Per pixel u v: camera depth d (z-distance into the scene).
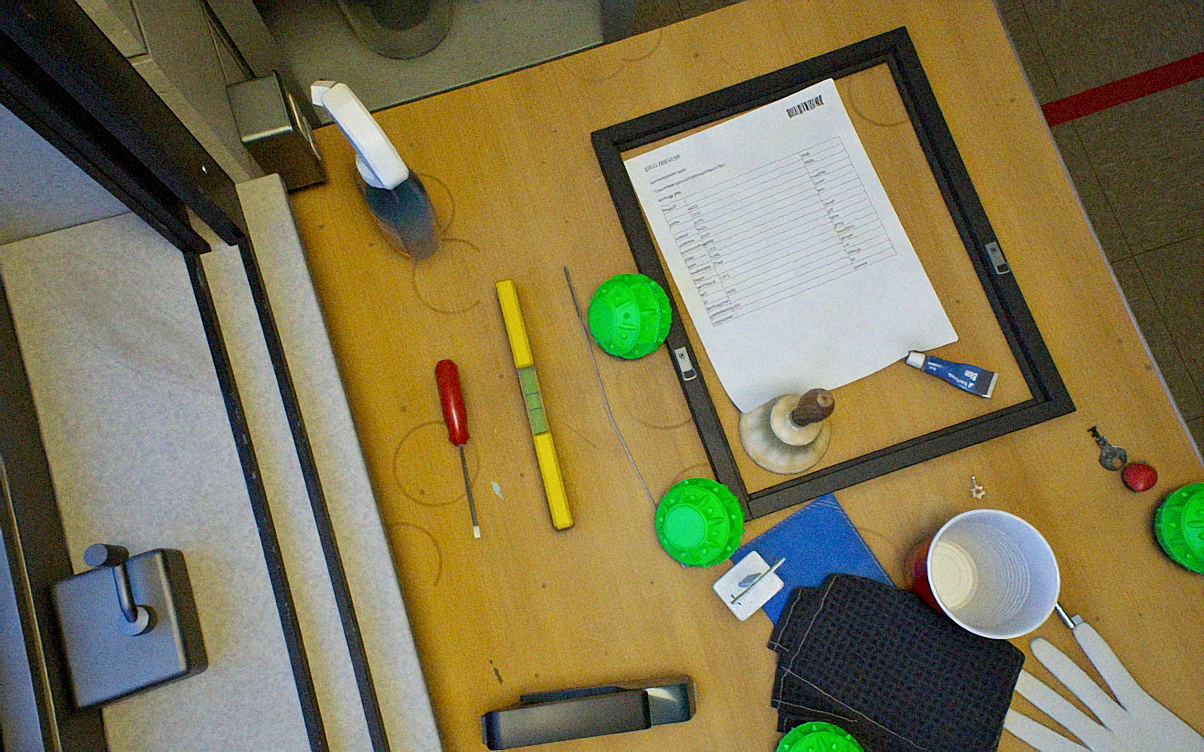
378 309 0.939
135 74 0.641
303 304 0.794
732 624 0.886
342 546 0.757
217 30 0.897
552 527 0.900
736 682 0.876
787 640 0.869
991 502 0.909
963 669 0.844
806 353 0.934
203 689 0.737
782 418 0.862
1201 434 1.839
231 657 0.741
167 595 0.711
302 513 0.762
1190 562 0.861
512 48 1.101
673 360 0.919
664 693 0.802
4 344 0.765
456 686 0.873
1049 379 0.914
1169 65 1.975
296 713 0.734
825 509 0.902
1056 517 0.907
